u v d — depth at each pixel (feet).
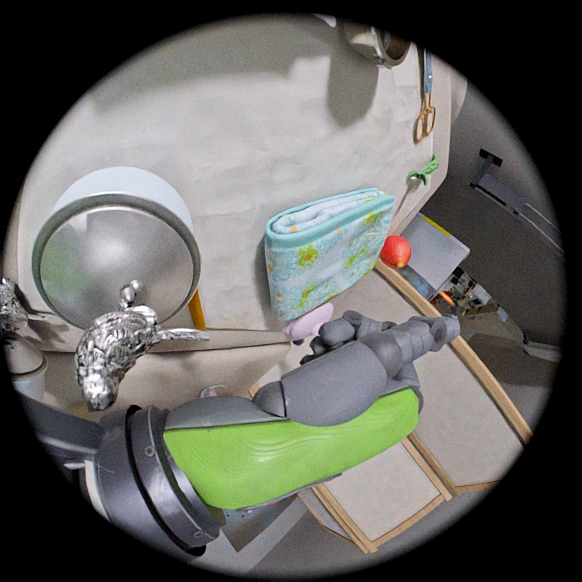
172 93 0.227
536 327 2.921
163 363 0.904
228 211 0.524
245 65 0.243
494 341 7.915
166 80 0.200
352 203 0.665
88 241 0.164
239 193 0.500
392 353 0.214
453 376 1.471
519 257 2.414
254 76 0.272
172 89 0.220
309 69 0.296
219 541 3.801
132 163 0.287
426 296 2.589
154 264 0.239
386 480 1.764
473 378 1.287
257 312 1.017
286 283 0.721
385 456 1.944
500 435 0.975
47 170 0.170
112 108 0.183
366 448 0.167
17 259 0.208
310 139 0.472
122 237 0.192
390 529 1.338
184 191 0.409
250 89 0.294
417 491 1.537
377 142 0.588
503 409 0.978
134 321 0.187
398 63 0.262
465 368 1.359
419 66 0.343
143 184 0.222
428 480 1.567
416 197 1.091
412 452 1.834
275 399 0.194
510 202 1.834
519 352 4.899
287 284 0.728
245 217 0.572
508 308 4.037
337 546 3.233
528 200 1.825
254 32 0.185
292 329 1.318
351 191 0.735
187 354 1.028
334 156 0.560
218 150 0.379
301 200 0.640
